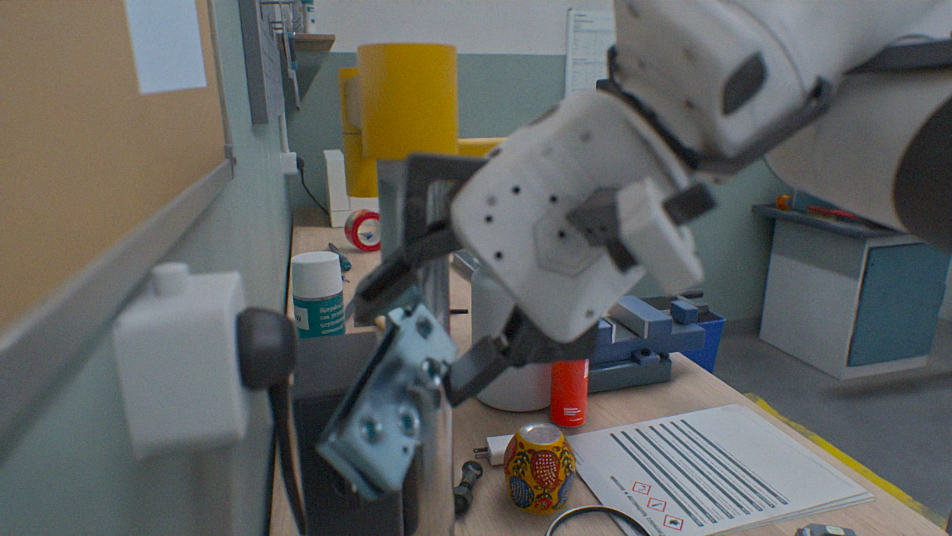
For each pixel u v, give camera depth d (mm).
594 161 279
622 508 641
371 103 361
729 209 3106
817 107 269
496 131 2644
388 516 406
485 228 279
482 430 801
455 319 1202
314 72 2371
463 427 808
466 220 277
